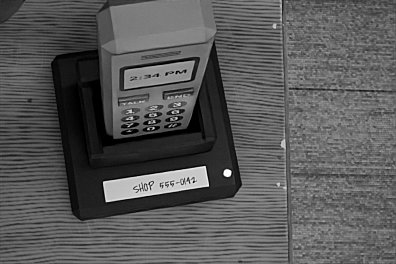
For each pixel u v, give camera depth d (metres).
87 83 0.481
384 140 1.330
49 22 0.548
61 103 0.514
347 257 1.279
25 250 0.511
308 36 1.363
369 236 1.290
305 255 1.274
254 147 0.539
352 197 1.303
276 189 0.533
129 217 0.521
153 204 0.506
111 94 0.418
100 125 0.511
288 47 1.355
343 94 1.343
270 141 0.541
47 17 0.549
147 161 0.508
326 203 1.297
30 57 0.541
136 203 0.503
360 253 1.282
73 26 0.549
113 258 0.514
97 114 0.486
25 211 0.517
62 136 0.511
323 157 1.315
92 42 0.547
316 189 1.301
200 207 0.526
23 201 0.518
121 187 0.503
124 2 0.364
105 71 0.391
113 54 0.362
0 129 0.528
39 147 0.527
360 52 1.363
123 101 0.416
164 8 0.363
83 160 0.505
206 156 0.512
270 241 0.525
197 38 0.365
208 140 0.487
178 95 0.423
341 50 1.361
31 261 0.509
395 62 1.364
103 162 0.492
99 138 0.481
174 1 0.364
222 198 0.521
